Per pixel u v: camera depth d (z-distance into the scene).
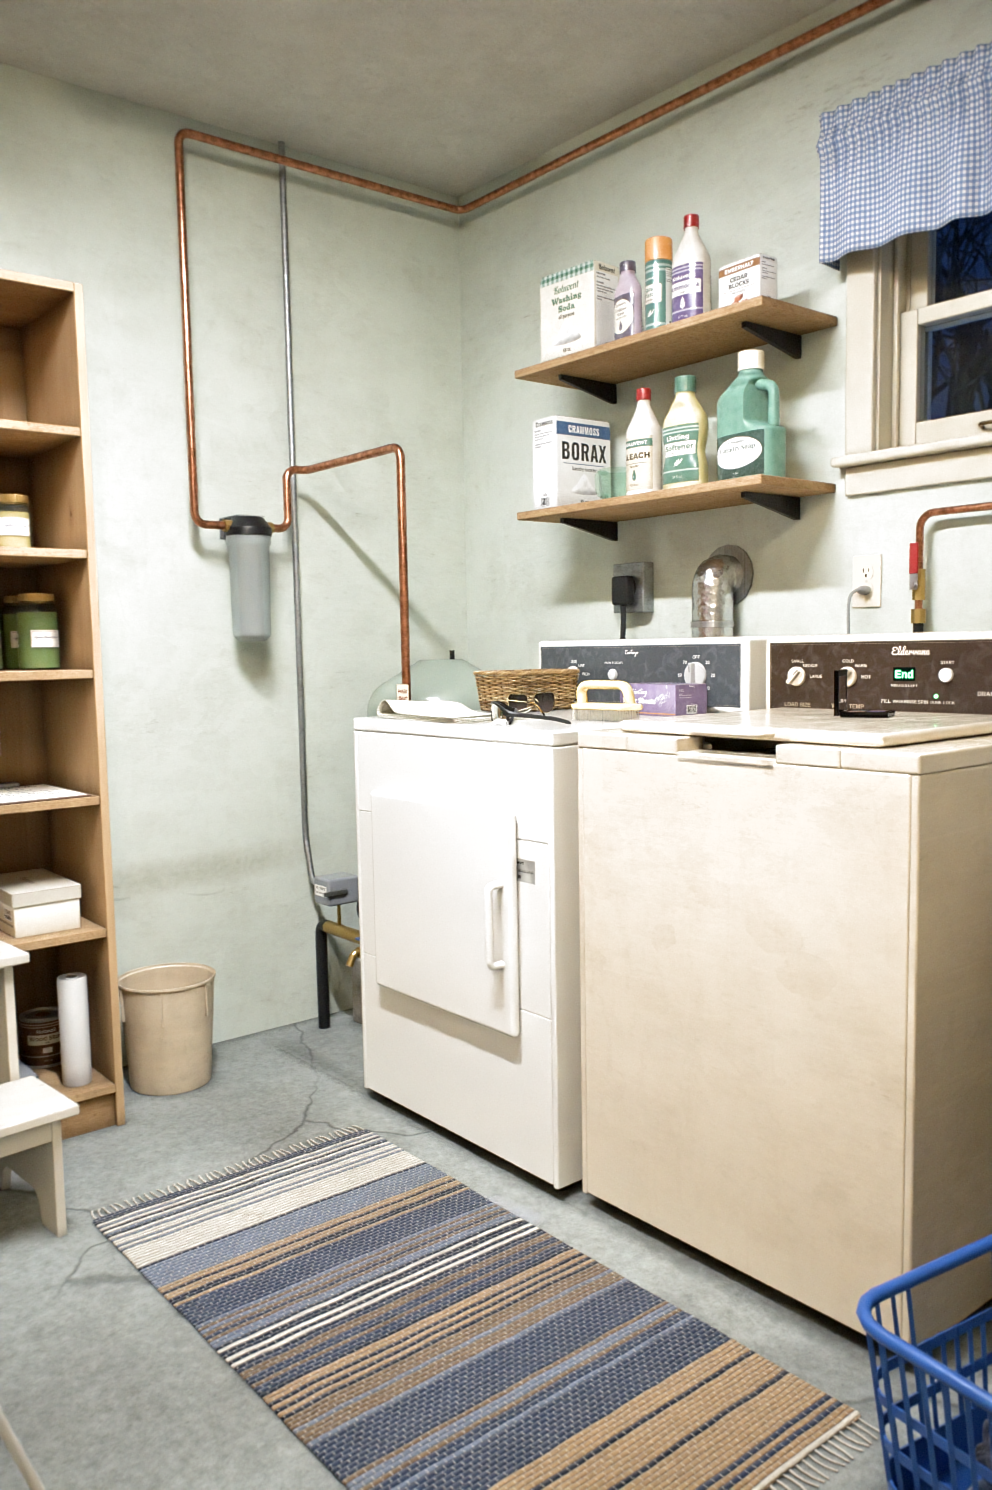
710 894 1.875
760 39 2.583
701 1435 1.532
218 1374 1.691
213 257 2.977
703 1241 1.946
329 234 3.189
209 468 3.007
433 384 3.445
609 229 2.990
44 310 2.534
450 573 3.531
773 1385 1.634
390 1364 1.699
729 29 2.538
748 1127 1.850
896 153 2.270
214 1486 1.464
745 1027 1.839
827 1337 1.752
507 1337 1.759
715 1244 1.925
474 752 2.288
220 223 2.983
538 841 2.156
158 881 2.989
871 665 2.231
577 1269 1.947
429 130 3.007
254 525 2.937
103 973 2.579
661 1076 1.993
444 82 2.752
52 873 2.677
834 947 1.696
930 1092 1.640
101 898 2.552
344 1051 3.037
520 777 2.183
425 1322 1.801
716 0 2.423
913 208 2.246
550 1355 1.712
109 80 2.712
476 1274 1.935
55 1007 2.761
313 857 3.283
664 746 1.930
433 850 2.383
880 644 2.212
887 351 2.434
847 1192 1.711
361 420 3.293
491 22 2.491
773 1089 1.805
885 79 2.360
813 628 2.596
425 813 2.395
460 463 3.528
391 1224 2.109
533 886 2.177
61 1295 1.908
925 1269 1.451
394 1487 1.449
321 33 2.523
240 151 2.907
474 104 2.867
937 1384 1.459
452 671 3.051
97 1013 2.629
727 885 1.846
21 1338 1.789
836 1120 1.717
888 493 2.425
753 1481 1.448
